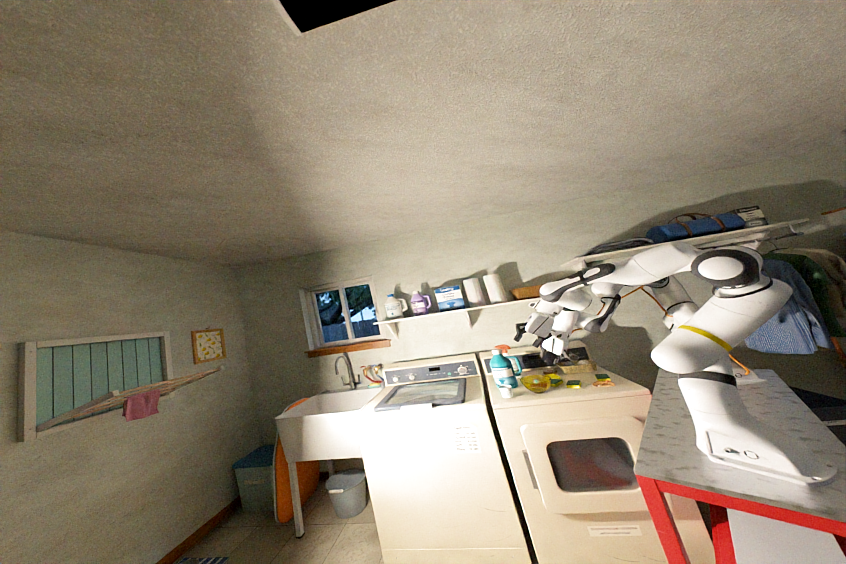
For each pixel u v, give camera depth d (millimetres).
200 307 2184
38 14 550
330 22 605
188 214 1452
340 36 679
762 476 615
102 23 581
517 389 1475
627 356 1932
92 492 1361
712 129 1401
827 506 519
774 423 809
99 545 1333
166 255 2007
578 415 1241
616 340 1958
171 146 956
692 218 1865
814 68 1060
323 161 1173
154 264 1947
